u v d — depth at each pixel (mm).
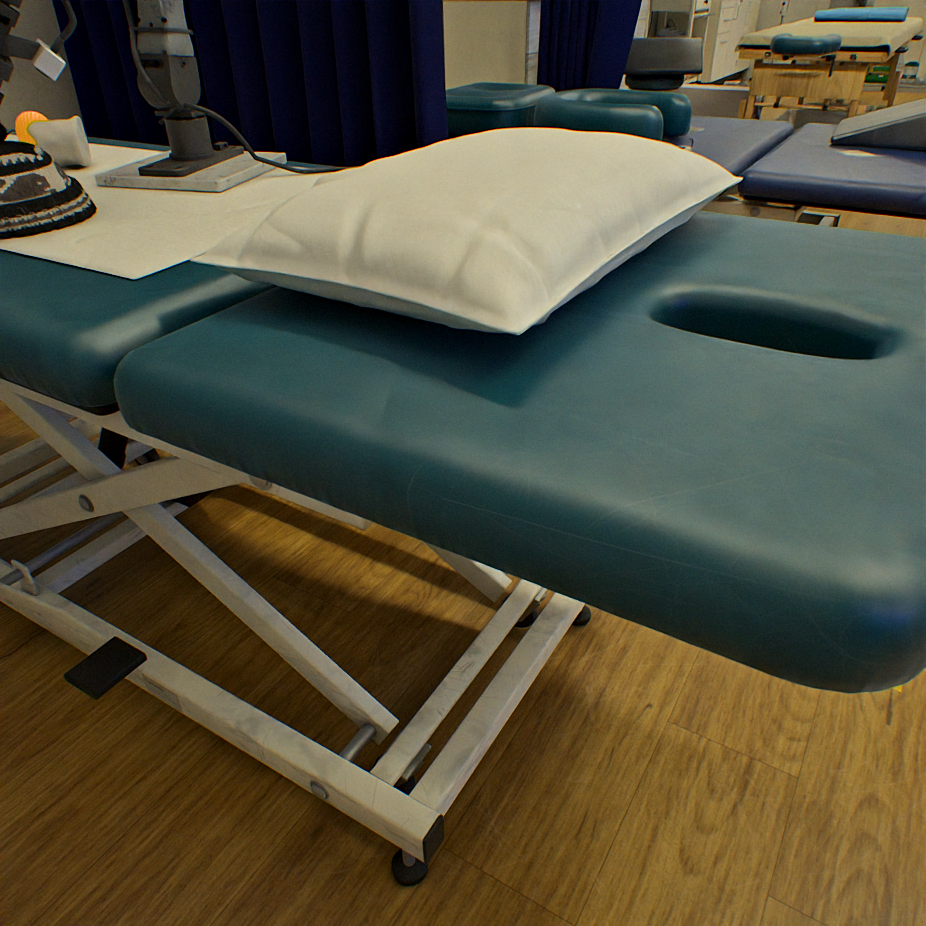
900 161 2268
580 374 562
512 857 980
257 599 1057
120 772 1097
